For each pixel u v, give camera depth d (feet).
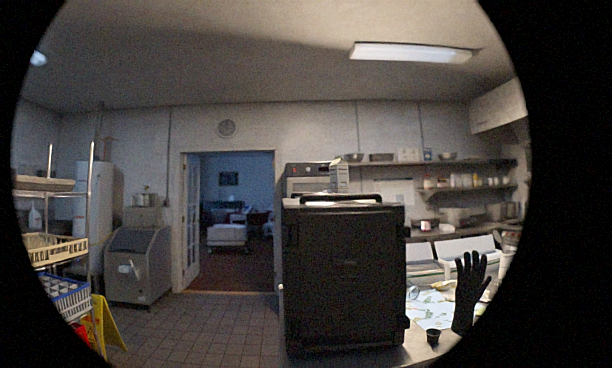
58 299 3.493
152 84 8.883
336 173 3.888
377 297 2.316
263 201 34.122
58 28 4.937
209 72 8.178
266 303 9.153
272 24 5.769
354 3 4.986
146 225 9.423
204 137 10.963
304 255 2.403
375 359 2.126
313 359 2.235
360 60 7.491
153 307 8.491
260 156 34.793
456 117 10.712
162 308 8.468
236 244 16.827
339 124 10.842
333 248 2.403
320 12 5.327
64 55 6.242
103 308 5.291
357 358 2.185
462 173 10.339
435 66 7.625
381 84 9.276
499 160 9.220
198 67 7.801
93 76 7.823
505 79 7.907
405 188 10.336
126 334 6.436
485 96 7.953
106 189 9.537
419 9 4.987
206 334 6.893
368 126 10.786
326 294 2.341
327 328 2.290
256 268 13.592
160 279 8.951
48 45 5.517
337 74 8.485
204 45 6.571
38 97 8.896
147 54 6.814
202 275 12.379
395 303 2.298
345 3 5.001
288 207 2.486
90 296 4.549
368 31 5.984
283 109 11.024
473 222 9.224
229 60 7.440
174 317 7.851
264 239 21.716
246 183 34.599
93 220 8.913
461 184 9.742
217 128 10.861
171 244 10.346
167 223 10.479
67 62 6.662
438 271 3.911
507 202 9.092
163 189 10.694
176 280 10.077
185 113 11.153
